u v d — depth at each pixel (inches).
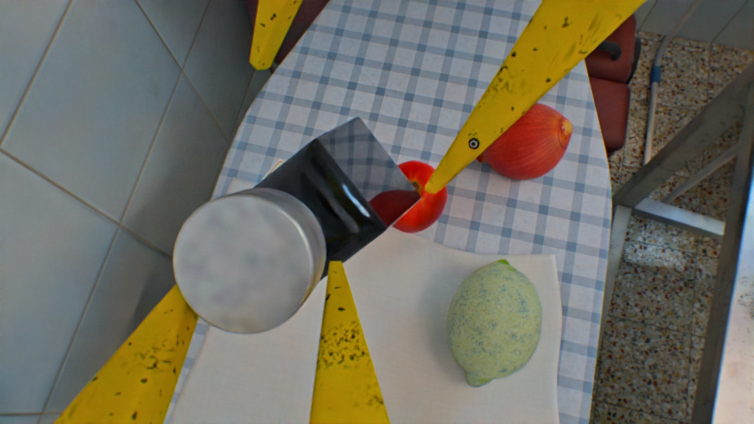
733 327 24.46
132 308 27.37
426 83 23.07
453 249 20.77
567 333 19.74
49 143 19.42
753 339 24.28
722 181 58.01
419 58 23.46
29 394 21.25
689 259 55.49
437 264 20.60
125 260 25.81
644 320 53.72
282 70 23.43
